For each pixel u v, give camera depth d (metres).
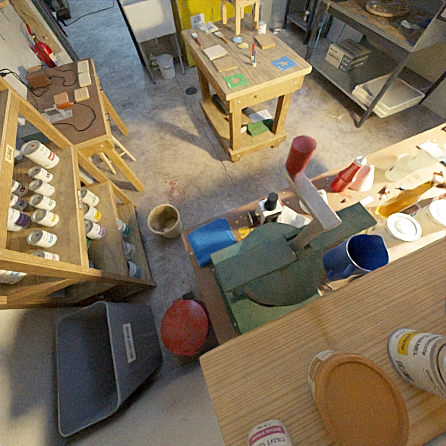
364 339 0.288
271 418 0.258
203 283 0.763
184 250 1.770
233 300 0.615
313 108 2.471
